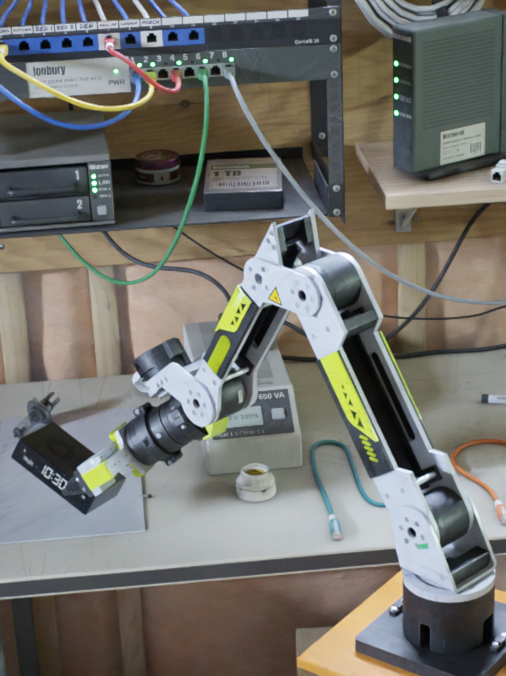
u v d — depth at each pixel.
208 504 2.021
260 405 2.104
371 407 1.646
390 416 1.652
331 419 2.231
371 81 2.278
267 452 2.088
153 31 1.913
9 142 2.041
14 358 2.409
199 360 1.880
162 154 2.182
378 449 1.601
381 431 1.644
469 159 2.147
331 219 2.354
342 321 1.595
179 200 2.103
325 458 2.124
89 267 2.204
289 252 1.690
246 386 1.818
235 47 1.931
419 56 2.046
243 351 1.799
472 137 2.136
